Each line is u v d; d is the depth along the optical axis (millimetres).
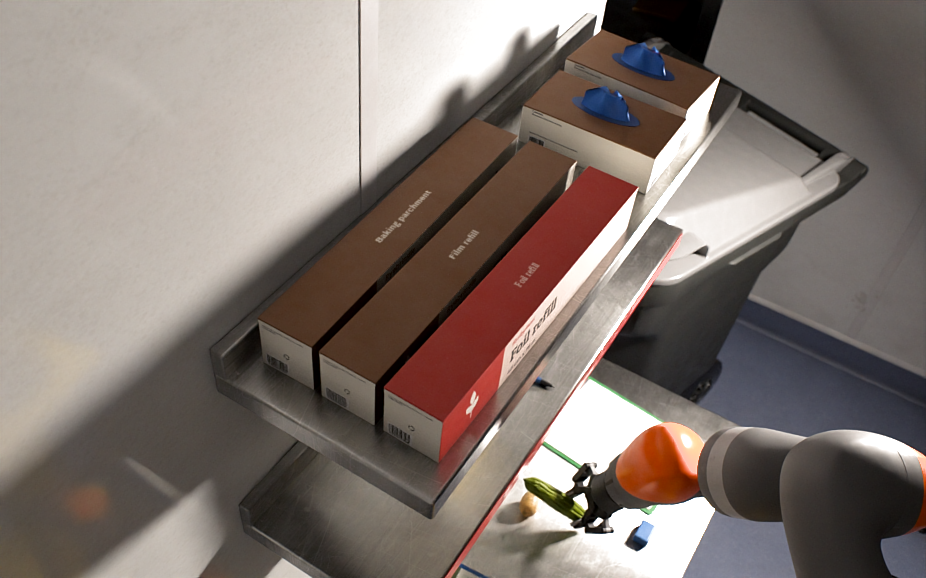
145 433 958
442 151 1214
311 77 941
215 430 1084
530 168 1202
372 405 962
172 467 1035
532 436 1384
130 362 883
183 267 891
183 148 815
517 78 1417
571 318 1121
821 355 3388
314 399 1005
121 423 913
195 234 885
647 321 2279
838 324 3272
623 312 1582
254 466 1217
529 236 1107
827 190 2350
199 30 768
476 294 1032
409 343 973
